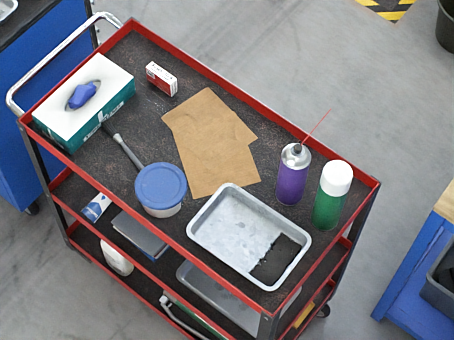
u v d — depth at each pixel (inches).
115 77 73.65
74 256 103.63
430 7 127.46
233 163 72.19
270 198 70.50
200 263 65.85
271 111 73.61
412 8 127.20
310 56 121.41
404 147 113.31
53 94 72.56
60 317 99.22
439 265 98.53
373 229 106.51
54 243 104.51
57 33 82.99
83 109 71.75
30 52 80.85
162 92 76.16
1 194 100.22
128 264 91.85
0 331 97.96
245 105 75.56
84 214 84.97
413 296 96.59
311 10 126.29
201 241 66.52
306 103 116.87
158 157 72.44
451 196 71.47
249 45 122.26
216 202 69.31
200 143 73.16
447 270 96.95
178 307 92.51
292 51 121.83
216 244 68.02
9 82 80.81
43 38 81.34
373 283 102.48
